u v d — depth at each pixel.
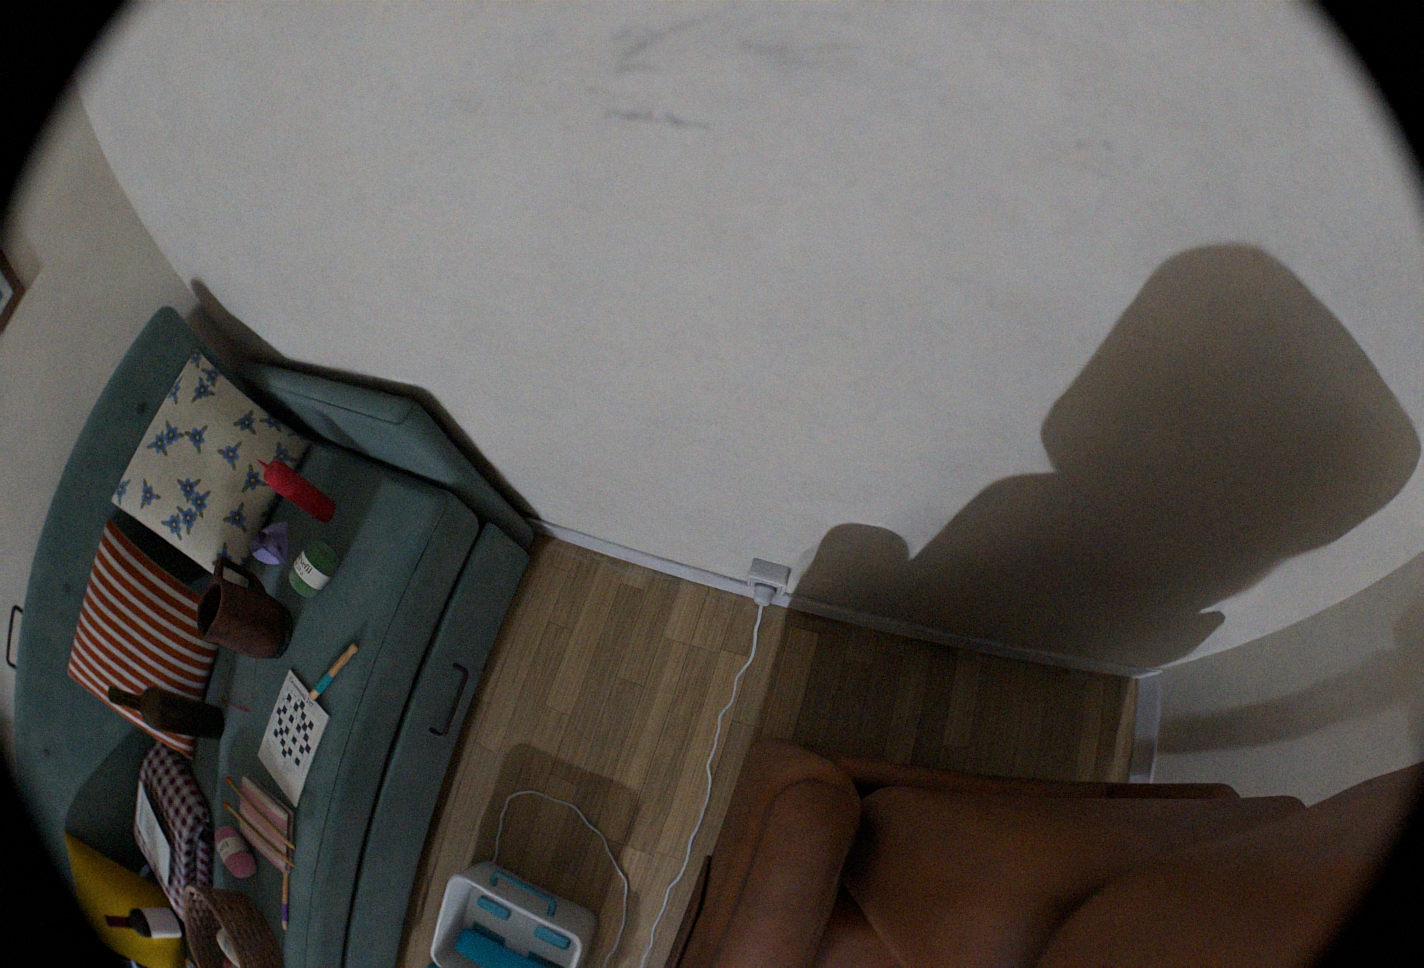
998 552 0.535
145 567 0.393
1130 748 0.756
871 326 0.311
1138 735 0.754
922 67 0.148
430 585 0.682
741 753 0.866
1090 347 0.246
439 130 0.233
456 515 0.726
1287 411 0.173
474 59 0.181
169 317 0.426
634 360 0.429
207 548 0.522
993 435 0.361
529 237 0.320
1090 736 0.797
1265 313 0.140
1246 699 0.450
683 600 1.038
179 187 0.254
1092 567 0.487
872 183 0.217
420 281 0.397
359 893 0.451
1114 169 0.144
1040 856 0.173
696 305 0.346
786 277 0.297
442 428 0.747
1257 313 0.145
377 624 0.592
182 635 0.437
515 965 0.534
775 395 0.415
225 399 0.564
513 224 0.310
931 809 0.320
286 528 0.670
